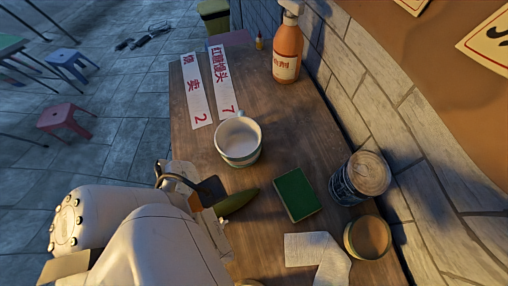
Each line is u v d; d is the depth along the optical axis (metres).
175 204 0.231
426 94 0.221
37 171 1.275
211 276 0.111
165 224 0.122
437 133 0.230
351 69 0.390
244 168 0.438
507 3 0.139
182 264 0.103
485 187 0.188
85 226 0.128
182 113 0.506
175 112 0.508
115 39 2.052
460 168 0.208
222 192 0.251
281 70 0.498
